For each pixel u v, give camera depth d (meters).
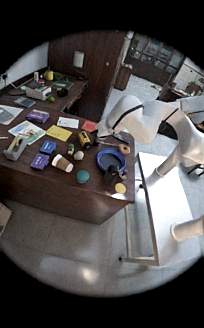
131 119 0.318
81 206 0.811
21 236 0.945
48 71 1.210
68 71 1.447
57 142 0.728
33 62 1.119
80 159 0.695
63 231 1.072
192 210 1.592
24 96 0.950
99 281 0.889
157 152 2.188
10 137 0.658
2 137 0.632
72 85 1.304
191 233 0.577
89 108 1.826
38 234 0.998
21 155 0.609
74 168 0.648
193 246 0.666
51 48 1.229
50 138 0.733
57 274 0.847
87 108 1.830
